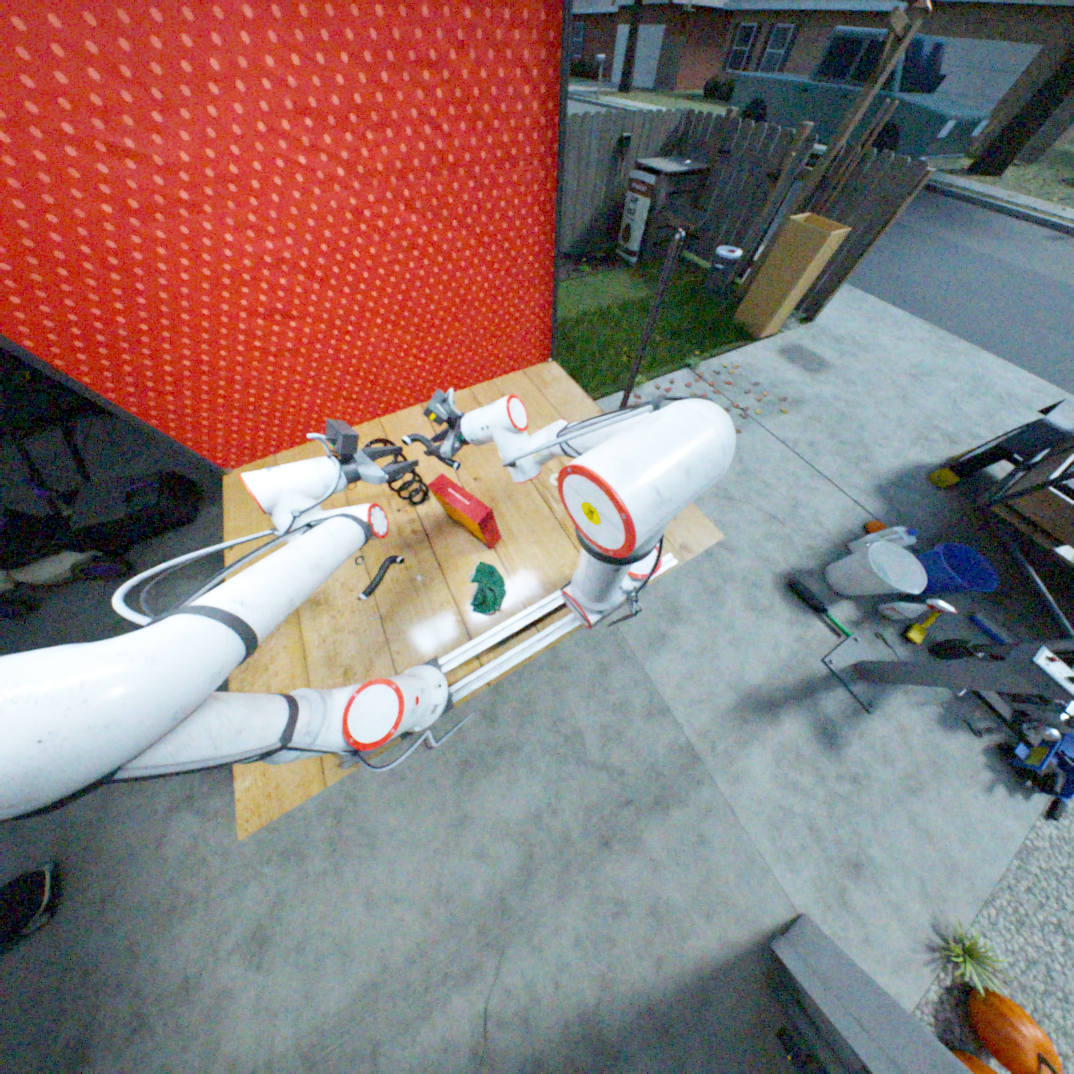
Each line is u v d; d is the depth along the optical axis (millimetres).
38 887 909
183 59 461
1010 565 1706
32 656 180
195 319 716
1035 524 1318
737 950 967
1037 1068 750
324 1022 872
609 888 1041
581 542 352
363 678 735
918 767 1223
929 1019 884
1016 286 3770
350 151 635
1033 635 1502
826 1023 812
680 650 1452
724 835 1116
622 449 247
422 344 1058
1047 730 900
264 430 1012
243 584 290
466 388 1307
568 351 2712
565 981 930
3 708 155
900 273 3833
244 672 735
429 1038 864
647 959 956
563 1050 858
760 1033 876
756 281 2673
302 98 551
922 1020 884
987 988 885
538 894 1031
